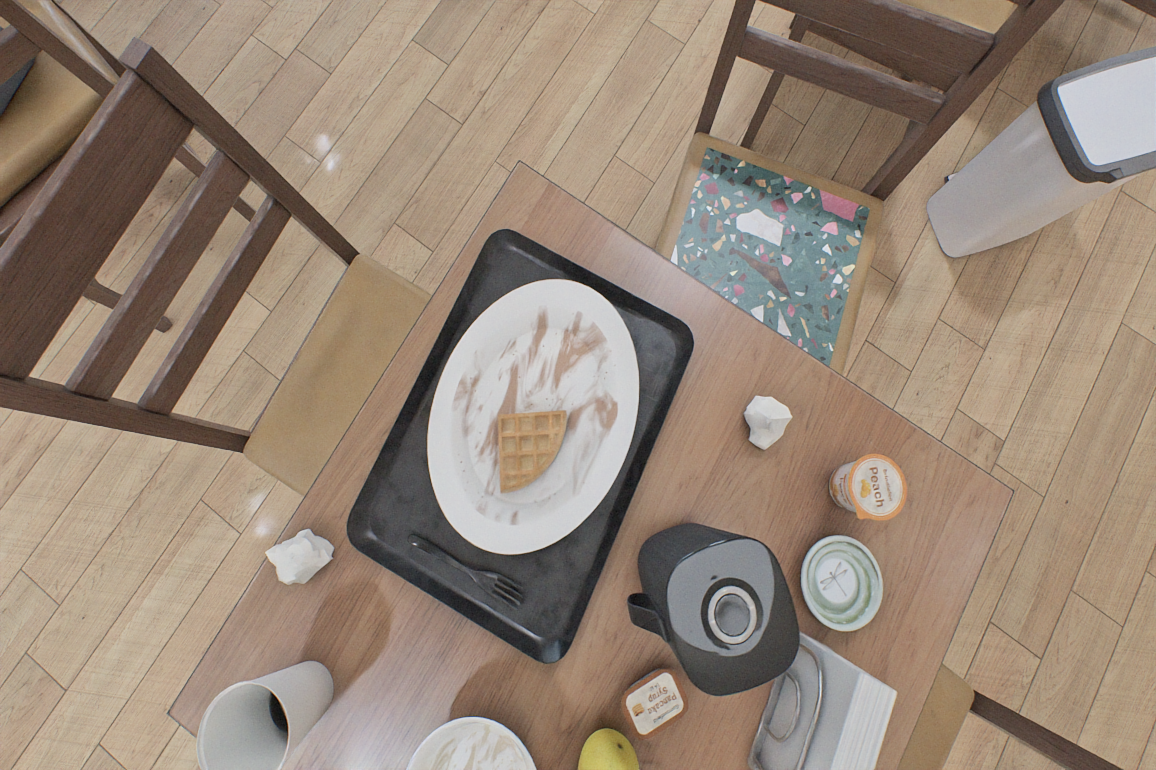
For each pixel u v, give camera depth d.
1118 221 1.442
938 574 0.571
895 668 0.555
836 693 0.455
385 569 0.574
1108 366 1.374
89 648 1.271
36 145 0.992
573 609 0.562
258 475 1.339
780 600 0.382
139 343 0.681
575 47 1.543
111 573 1.300
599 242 0.637
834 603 0.558
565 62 1.535
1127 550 1.297
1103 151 1.032
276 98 1.520
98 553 1.308
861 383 1.370
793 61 0.829
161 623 1.280
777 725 0.527
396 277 0.942
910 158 0.888
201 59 1.543
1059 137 1.042
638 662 0.557
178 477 1.339
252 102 1.519
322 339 0.920
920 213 1.450
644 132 1.496
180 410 1.368
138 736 1.238
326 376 0.909
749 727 0.546
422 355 0.615
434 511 0.583
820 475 0.589
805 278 0.933
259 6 1.572
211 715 0.456
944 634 0.560
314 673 0.530
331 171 1.480
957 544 0.576
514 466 0.570
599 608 0.567
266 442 0.890
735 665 0.375
